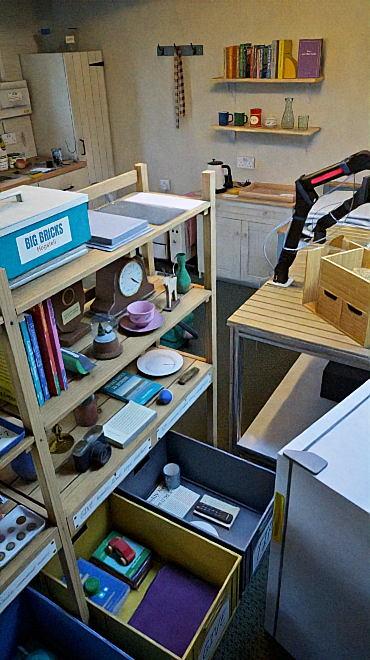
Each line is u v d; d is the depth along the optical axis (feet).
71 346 4.839
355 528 3.868
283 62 11.046
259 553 6.230
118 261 5.119
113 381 6.002
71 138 13.930
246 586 6.084
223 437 8.433
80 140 13.969
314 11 10.775
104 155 14.999
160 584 6.001
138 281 5.421
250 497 6.998
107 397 5.813
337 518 3.985
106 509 6.467
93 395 5.392
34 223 3.516
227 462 6.917
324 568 4.366
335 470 4.057
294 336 5.833
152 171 14.895
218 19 11.903
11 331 3.319
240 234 12.548
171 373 6.177
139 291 5.488
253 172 13.212
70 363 4.360
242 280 13.155
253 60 11.320
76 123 13.732
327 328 5.960
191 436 8.484
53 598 5.668
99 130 14.562
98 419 5.483
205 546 5.747
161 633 5.581
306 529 4.351
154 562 6.451
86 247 4.221
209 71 12.595
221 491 7.290
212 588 5.950
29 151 14.675
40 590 6.209
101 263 3.949
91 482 4.709
